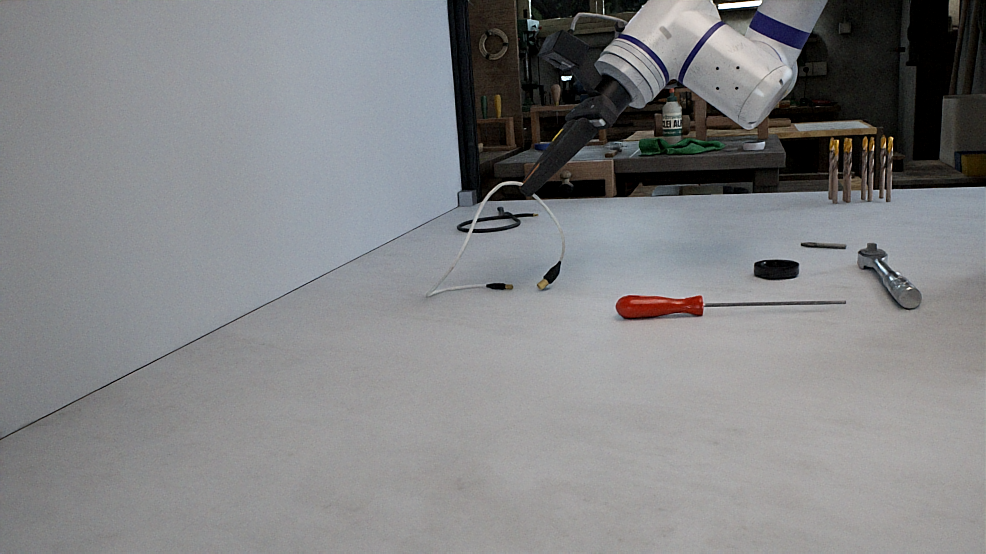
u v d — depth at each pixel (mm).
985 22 3244
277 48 1322
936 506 589
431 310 1187
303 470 715
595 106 1176
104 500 687
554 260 1448
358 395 880
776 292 1154
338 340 1077
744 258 1364
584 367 915
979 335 927
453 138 2109
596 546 570
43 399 882
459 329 1087
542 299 1203
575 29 6146
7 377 839
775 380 840
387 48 1725
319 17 1452
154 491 697
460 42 2082
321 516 636
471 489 661
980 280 1141
